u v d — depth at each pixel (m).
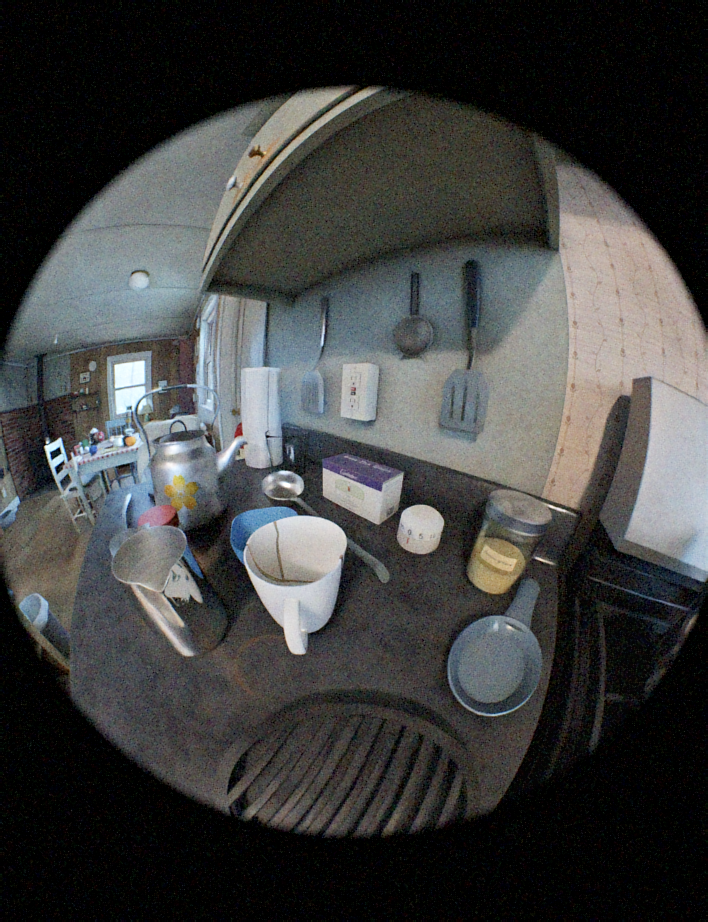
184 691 0.078
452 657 0.134
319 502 0.435
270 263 0.364
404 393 0.412
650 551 0.073
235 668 0.120
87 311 0.786
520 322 0.232
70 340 1.005
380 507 0.361
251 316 1.137
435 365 0.354
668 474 0.064
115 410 2.563
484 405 0.285
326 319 0.510
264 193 0.123
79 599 0.083
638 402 0.104
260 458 0.568
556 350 0.206
